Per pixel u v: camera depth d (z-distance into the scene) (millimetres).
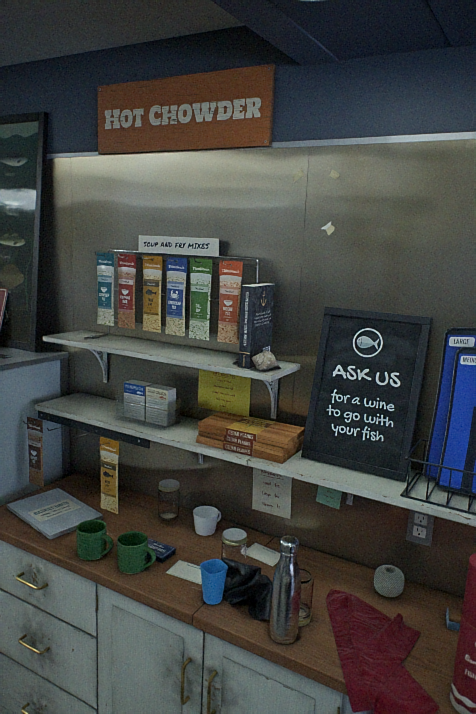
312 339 1674
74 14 1608
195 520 1829
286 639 1345
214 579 1456
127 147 1883
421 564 1612
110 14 1596
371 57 1468
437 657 1330
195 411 1935
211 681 1441
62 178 2077
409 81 1431
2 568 1876
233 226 1749
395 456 1499
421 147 1439
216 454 1642
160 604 1494
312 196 1605
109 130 1910
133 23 1656
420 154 1443
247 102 1641
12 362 1987
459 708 1172
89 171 2007
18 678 1929
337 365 1595
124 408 1908
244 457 1606
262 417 1804
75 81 1977
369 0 1136
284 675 1357
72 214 2080
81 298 2123
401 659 1306
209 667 1476
